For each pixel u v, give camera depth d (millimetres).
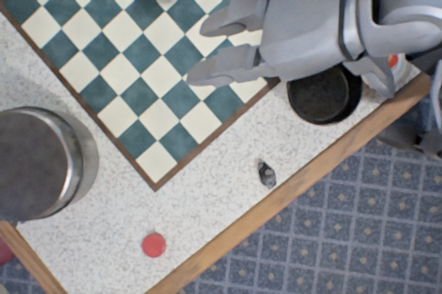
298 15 431
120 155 717
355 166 1424
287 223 1451
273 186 674
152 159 707
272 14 448
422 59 409
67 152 620
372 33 396
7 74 727
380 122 680
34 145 623
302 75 441
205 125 698
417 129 1365
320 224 1442
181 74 697
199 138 699
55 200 624
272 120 694
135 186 717
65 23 709
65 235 731
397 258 1426
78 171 642
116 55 704
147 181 710
